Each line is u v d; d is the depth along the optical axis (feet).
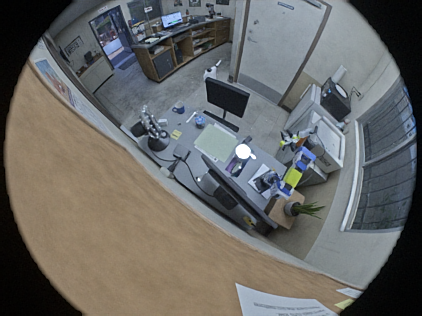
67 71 1.879
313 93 3.823
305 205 2.599
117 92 7.597
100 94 7.778
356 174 1.832
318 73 3.529
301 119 4.819
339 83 3.006
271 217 3.419
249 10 2.800
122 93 7.496
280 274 0.449
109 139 0.885
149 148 3.301
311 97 3.735
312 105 3.851
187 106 3.848
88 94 3.542
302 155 1.796
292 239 2.906
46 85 0.171
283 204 3.534
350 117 2.778
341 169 2.562
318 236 2.025
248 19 3.288
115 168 0.524
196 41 7.294
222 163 3.255
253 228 4.790
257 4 2.324
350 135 2.590
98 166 0.376
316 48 2.641
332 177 2.858
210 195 2.771
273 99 6.721
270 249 1.605
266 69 5.326
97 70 6.648
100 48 5.959
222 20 6.625
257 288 0.246
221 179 2.005
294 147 1.940
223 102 3.949
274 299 0.174
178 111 3.609
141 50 4.997
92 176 0.286
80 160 0.278
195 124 3.626
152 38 4.896
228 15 6.712
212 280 0.227
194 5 6.545
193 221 0.717
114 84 8.024
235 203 2.892
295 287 0.283
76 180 0.197
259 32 3.674
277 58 4.380
